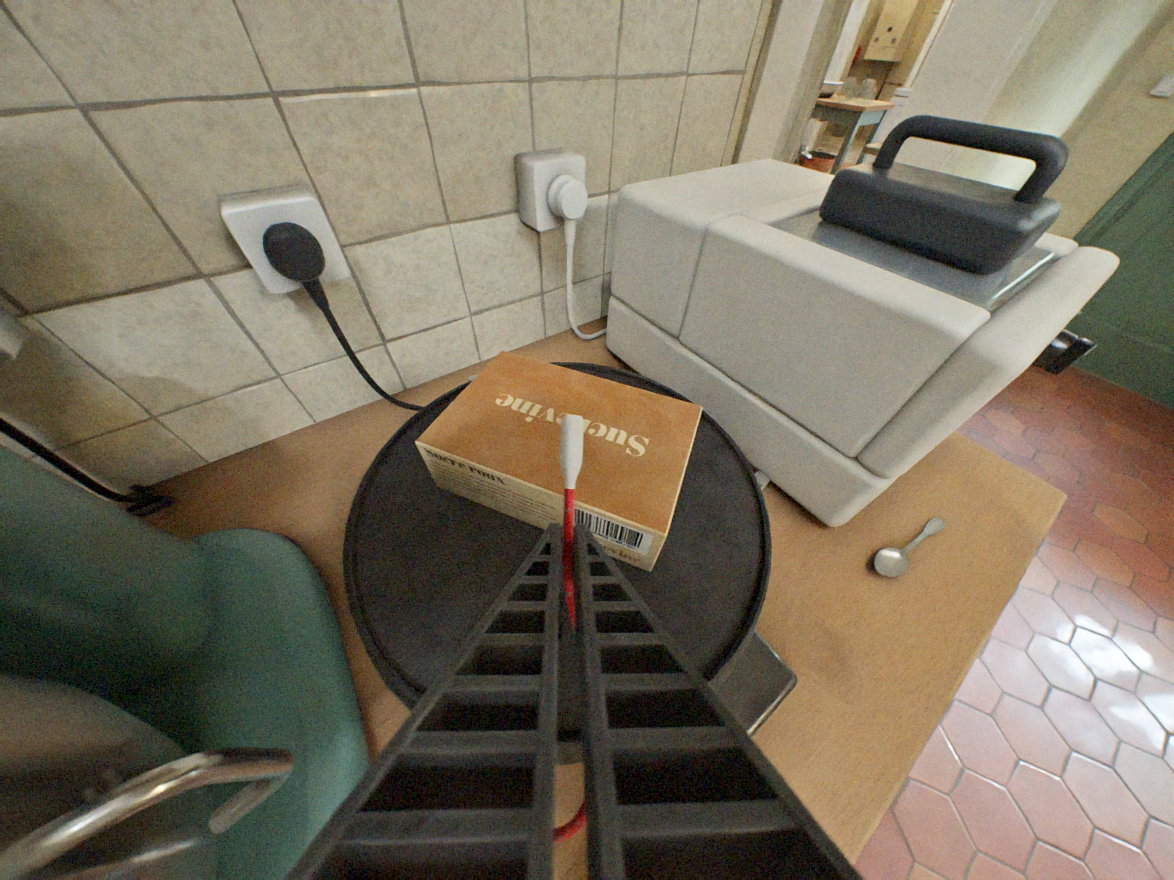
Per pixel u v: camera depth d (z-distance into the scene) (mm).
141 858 116
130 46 217
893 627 300
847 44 4651
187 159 258
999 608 311
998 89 908
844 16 2006
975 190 260
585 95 382
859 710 263
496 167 377
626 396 280
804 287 269
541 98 361
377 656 206
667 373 437
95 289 270
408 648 213
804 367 295
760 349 321
